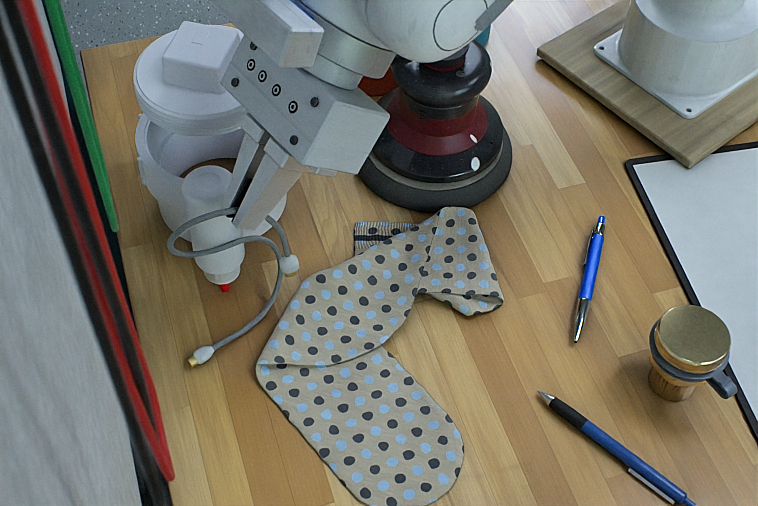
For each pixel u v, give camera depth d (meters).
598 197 0.917
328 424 0.764
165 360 0.797
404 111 0.884
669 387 0.774
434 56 0.587
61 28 0.385
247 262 0.859
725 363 0.746
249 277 0.850
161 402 0.774
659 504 0.734
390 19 0.572
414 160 0.888
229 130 0.767
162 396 0.777
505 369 0.801
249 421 0.766
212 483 0.734
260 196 0.669
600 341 0.820
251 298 0.836
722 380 0.734
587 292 0.837
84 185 0.311
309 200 0.904
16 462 0.287
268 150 0.656
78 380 0.492
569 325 0.829
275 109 0.638
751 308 0.841
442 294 0.832
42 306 0.424
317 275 0.828
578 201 0.913
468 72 0.845
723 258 0.873
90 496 0.434
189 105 0.755
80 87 0.454
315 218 0.892
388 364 0.798
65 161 0.246
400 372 0.794
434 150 0.885
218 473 0.739
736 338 0.822
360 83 0.972
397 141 0.895
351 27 0.603
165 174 0.804
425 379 0.793
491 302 0.838
